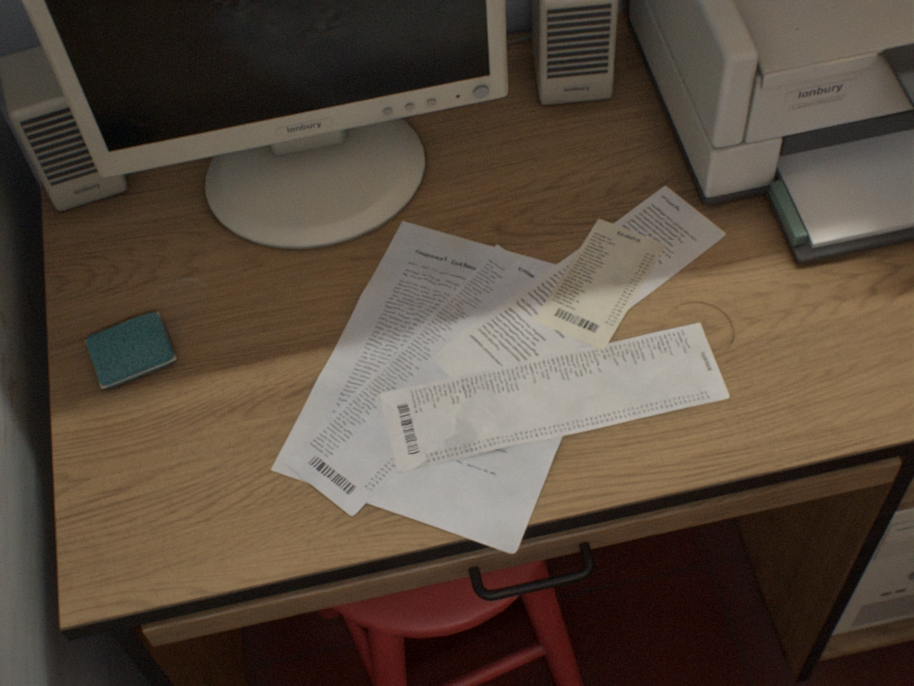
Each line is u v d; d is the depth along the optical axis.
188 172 1.239
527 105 1.255
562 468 1.035
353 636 1.551
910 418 1.037
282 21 1.018
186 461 1.063
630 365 1.083
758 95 1.055
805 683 1.669
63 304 1.161
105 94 1.044
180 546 1.021
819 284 1.115
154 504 1.043
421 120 1.254
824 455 1.025
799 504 1.481
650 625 1.726
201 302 1.152
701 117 1.114
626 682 1.686
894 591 1.516
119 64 1.022
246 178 1.204
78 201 1.216
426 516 1.019
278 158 1.211
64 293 1.168
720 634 1.713
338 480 1.041
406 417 1.068
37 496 1.113
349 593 1.108
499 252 1.155
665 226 1.161
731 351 1.084
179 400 1.096
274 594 1.014
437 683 1.703
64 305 1.161
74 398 1.105
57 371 1.122
